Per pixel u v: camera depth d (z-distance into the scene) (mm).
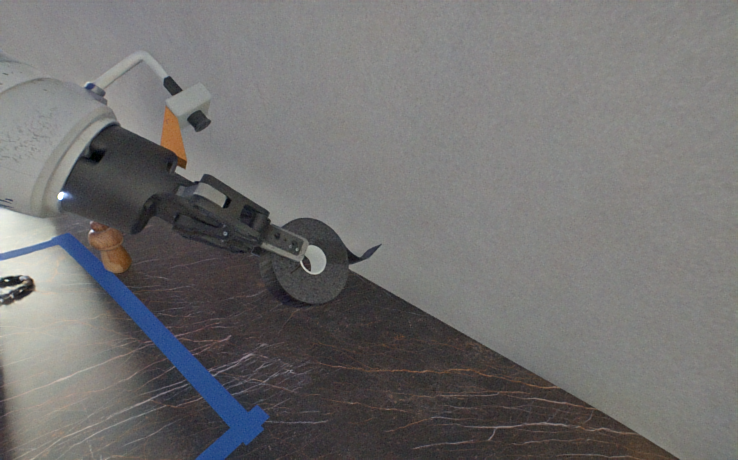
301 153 915
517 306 712
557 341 690
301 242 335
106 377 589
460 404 565
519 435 530
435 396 575
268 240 320
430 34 587
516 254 663
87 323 673
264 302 724
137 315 689
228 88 985
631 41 446
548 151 553
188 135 1241
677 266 517
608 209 537
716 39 419
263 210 303
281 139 940
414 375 603
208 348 635
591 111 497
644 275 546
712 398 577
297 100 841
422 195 737
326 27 704
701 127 445
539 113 538
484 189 646
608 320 610
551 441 525
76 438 524
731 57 419
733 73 422
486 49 545
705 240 488
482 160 625
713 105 435
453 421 544
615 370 643
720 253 487
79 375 593
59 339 648
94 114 269
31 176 249
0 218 930
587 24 462
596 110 493
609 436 536
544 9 481
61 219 934
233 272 792
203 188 268
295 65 798
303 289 342
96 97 293
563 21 474
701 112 441
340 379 594
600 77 475
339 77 737
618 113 480
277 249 329
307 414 546
